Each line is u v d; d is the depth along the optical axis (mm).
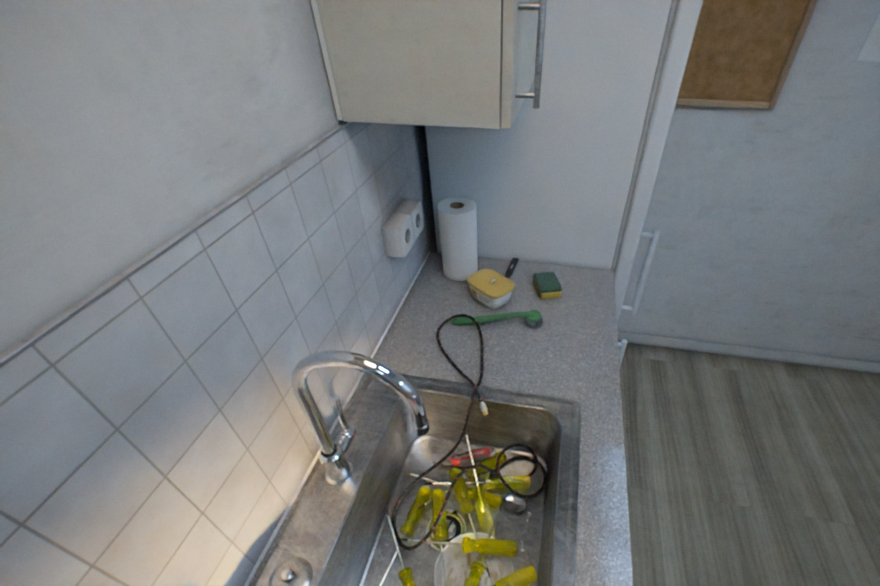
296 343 742
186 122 490
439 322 1169
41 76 353
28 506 373
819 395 2090
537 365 1043
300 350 757
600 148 1132
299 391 645
